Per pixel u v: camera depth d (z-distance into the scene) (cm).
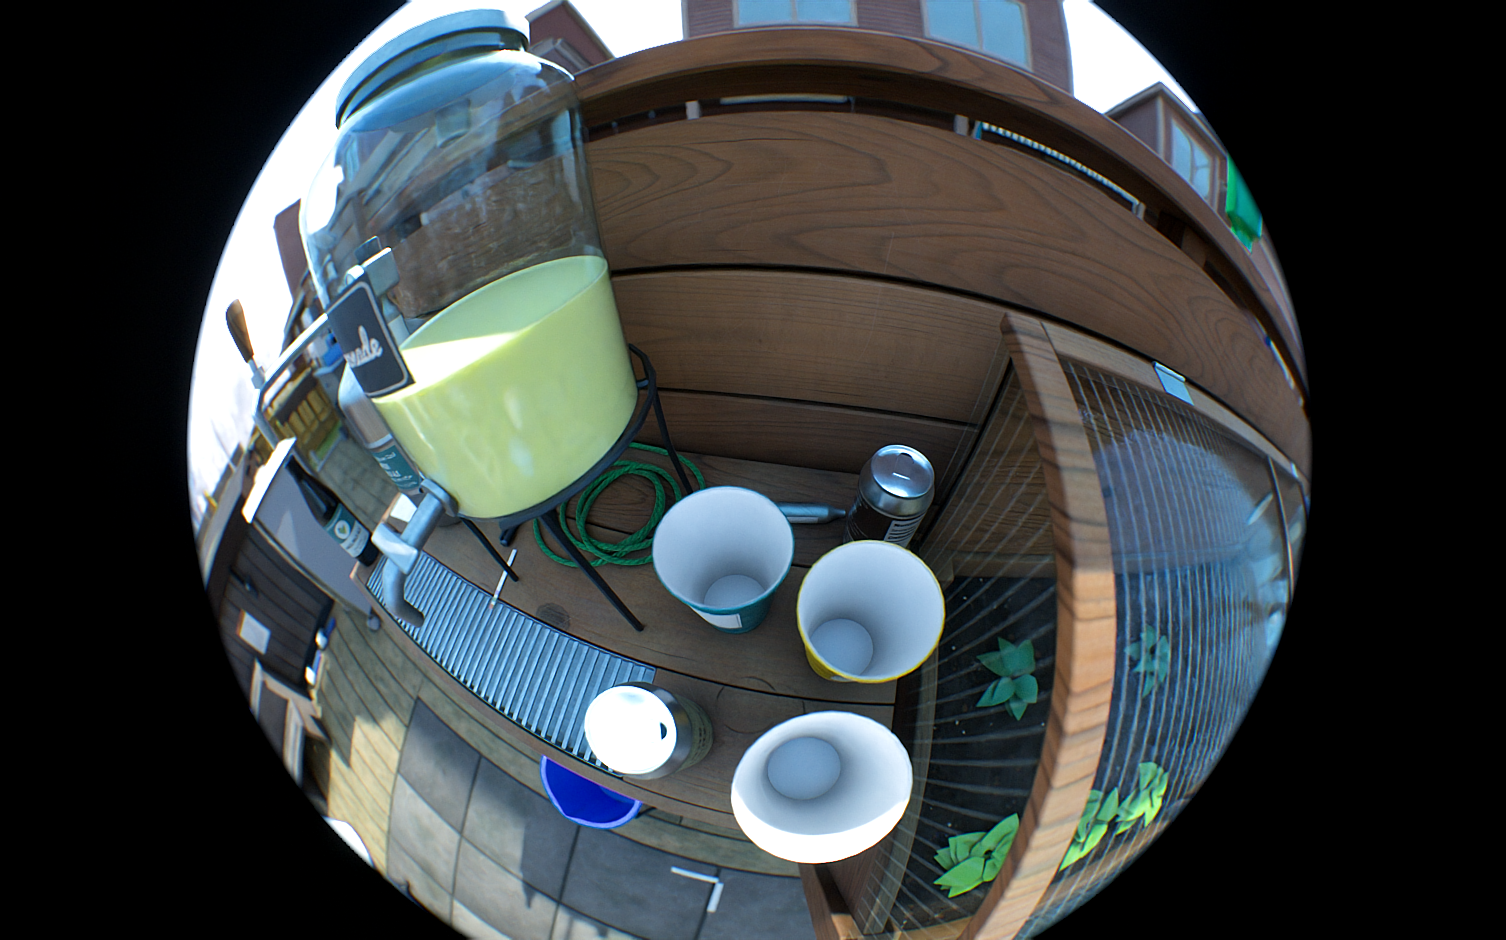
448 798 43.6
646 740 14.4
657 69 14.6
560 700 26.2
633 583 33.7
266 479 36.1
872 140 18.1
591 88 15.5
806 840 11.1
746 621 25.5
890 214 22.1
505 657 26.7
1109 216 13.8
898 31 200.5
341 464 168.8
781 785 19.4
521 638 30.5
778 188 22.7
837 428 39.2
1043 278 21.0
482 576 33.2
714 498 27.1
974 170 17.1
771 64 14.0
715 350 35.3
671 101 23.0
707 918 31.0
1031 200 16.8
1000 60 174.0
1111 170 12.1
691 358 36.5
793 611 31.3
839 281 27.4
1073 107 8.0
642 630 30.2
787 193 22.9
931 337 28.8
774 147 20.2
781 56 13.2
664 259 28.9
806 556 35.3
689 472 43.9
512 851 37.1
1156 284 14.7
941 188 19.2
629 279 31.0
